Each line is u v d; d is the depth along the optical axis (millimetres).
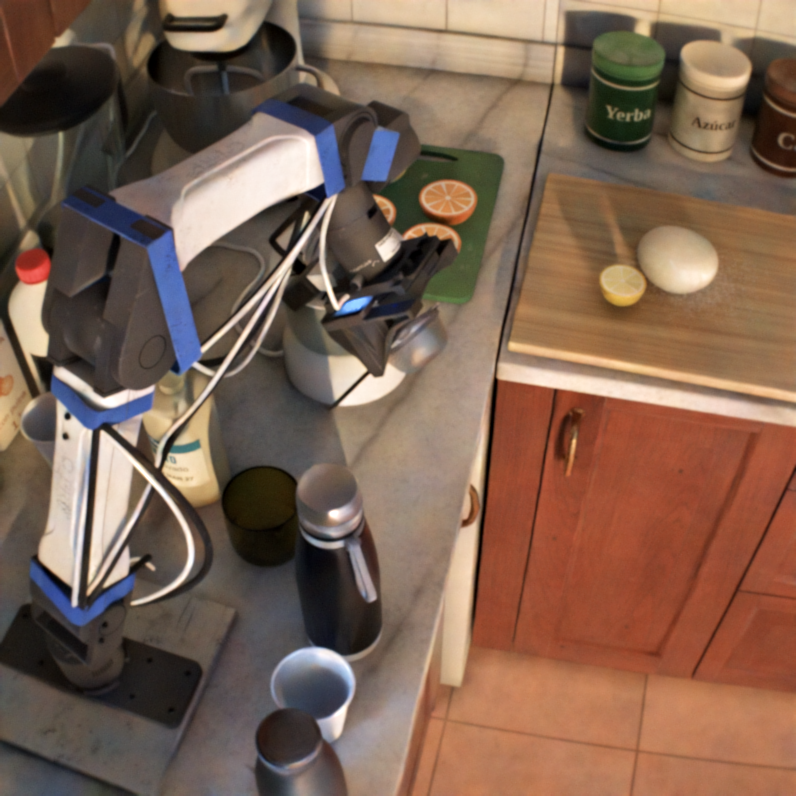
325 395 1155
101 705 927
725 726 1813
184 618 988
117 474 805
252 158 771
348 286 947
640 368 1186
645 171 1442
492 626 1771
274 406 1177
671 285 1243
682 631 1652
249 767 902
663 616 1638
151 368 744
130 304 698
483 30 1558
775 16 1408
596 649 1757
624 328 1221
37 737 904
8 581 1032
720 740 1795
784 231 1333
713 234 1329
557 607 1675
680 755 1781
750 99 1517
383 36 1593
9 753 906
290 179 811
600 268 1289
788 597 1517
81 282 731
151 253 684
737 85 1355
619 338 1211
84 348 732
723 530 1421
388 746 914
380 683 956
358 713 936
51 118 937
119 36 1449
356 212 903
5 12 605
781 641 1617
